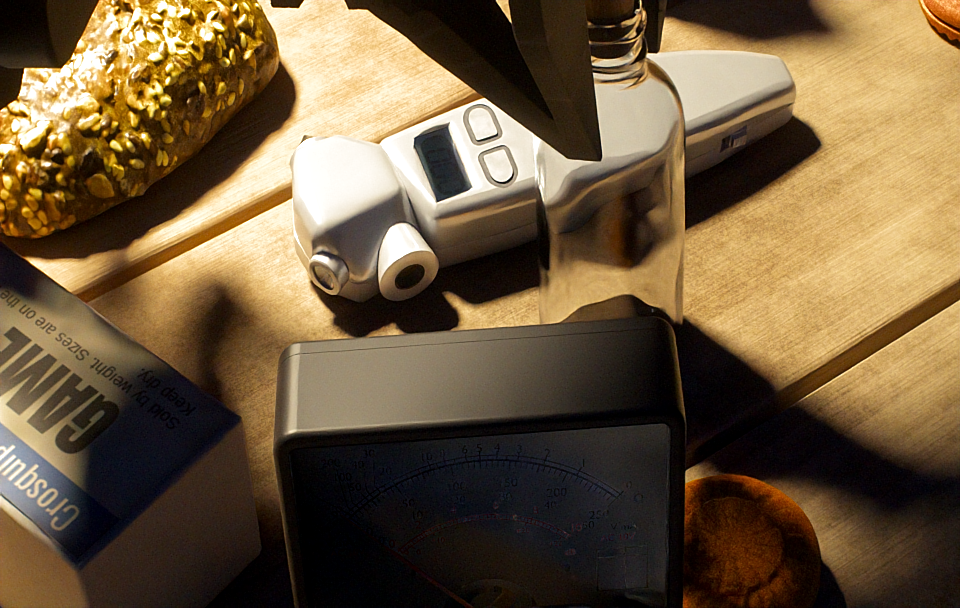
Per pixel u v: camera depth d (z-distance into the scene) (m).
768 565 0.485
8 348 0.509
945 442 0.527
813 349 0.553
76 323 0.514
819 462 0.525
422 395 0.377
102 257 0.596
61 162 0.592
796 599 0.480
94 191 0.593
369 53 0.655
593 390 0.375
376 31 0.663
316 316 0.573
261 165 0.620
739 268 0.577
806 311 0.563
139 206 0.611
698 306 0.567
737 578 0.483
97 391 0.497
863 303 0.564
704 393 0.544
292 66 0.653
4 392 0.499
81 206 0.596
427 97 0.638
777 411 0.547
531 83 0.483
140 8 0.612
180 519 0.483
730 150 0.602
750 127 0.601
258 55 0.628
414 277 0.571
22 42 0.128
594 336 0.385
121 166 0.597
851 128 0.616
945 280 0.569
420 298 0.576
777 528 0.493
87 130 0.594
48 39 0.128
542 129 0.492
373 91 0.642
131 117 0.599
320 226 0.560
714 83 0.597
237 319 0.575
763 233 0.586
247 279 0.586
